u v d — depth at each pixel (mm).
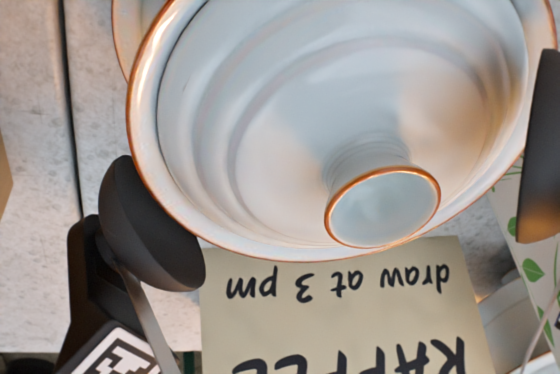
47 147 182
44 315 267
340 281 246
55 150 184
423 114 94
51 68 159
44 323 273
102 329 94
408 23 84
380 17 83
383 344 233
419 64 87
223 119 94
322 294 241
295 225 114
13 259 227
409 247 261
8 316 263
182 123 99
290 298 237
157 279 106
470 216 259
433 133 98
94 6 145
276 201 107
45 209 206
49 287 248
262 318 230
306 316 234
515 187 207
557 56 80
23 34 147
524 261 196
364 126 94
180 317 290
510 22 93
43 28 147
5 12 141
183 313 287
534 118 75
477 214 259
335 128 93
